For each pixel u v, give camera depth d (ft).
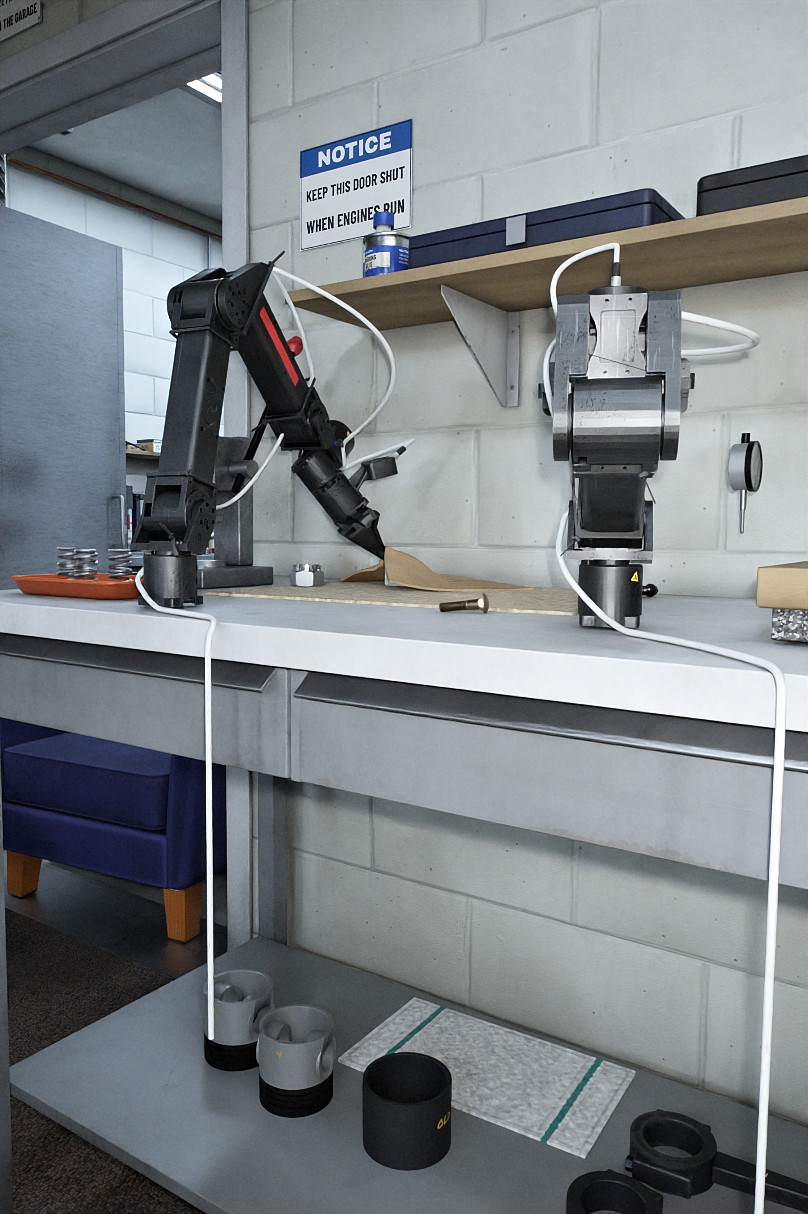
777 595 2.452
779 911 4.244
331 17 5.355
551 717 2.377
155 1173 3.699
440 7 4.946
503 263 3.947
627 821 2.322
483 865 5.137
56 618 3.454
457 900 5.250
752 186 3.389
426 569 4.620
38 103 7.282
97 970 6.676
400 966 5.513
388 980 5.588
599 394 2.044
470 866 5.186
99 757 7.387
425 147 5.053
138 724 3.375
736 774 2.161
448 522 5.122
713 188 3.469
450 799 2.621
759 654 2.299
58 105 7.314
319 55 5.421
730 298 4.193
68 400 10.432
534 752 2.459
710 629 2.870
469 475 5.026
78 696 3.567
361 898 5.649
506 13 4.729
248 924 6.167
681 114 4.266
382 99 5.189
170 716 3.273
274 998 5.041
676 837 2.253
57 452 10.336
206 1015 4.415
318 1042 4.039
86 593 3.821
